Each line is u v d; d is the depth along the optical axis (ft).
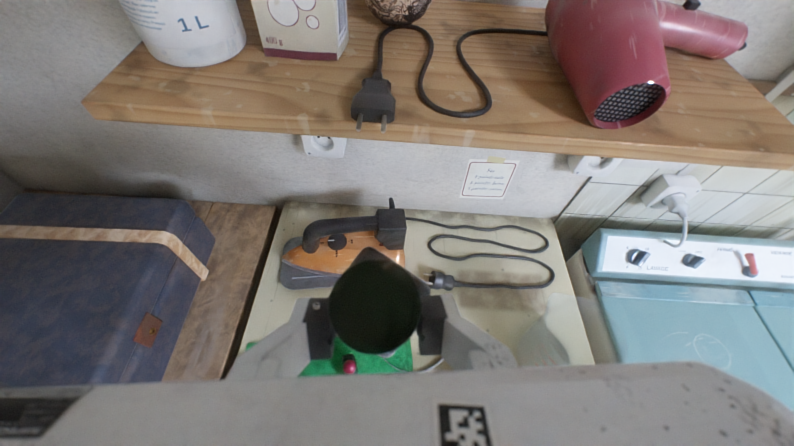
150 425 0.224
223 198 2.515
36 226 1.737
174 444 0.213
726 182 2.127
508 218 2.524
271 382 0.261
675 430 0.228
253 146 2.056
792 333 2.050
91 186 2.456
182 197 2.525
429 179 2.245
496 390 0.255
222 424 0.226
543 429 0.227
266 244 2.389
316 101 0.886
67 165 2.272
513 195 2.350
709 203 2.307
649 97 0.810
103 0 1.395
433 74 1.000
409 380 0.264
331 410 0.237
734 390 0.259
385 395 0.249
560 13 0.929
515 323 2.041
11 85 1.759
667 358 1.911
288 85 0.921
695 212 2.397
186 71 0.929
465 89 0.964
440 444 0.215
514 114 0.907
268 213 2.492
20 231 1.714
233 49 0.953
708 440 0.222
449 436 0.220
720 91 1.047
